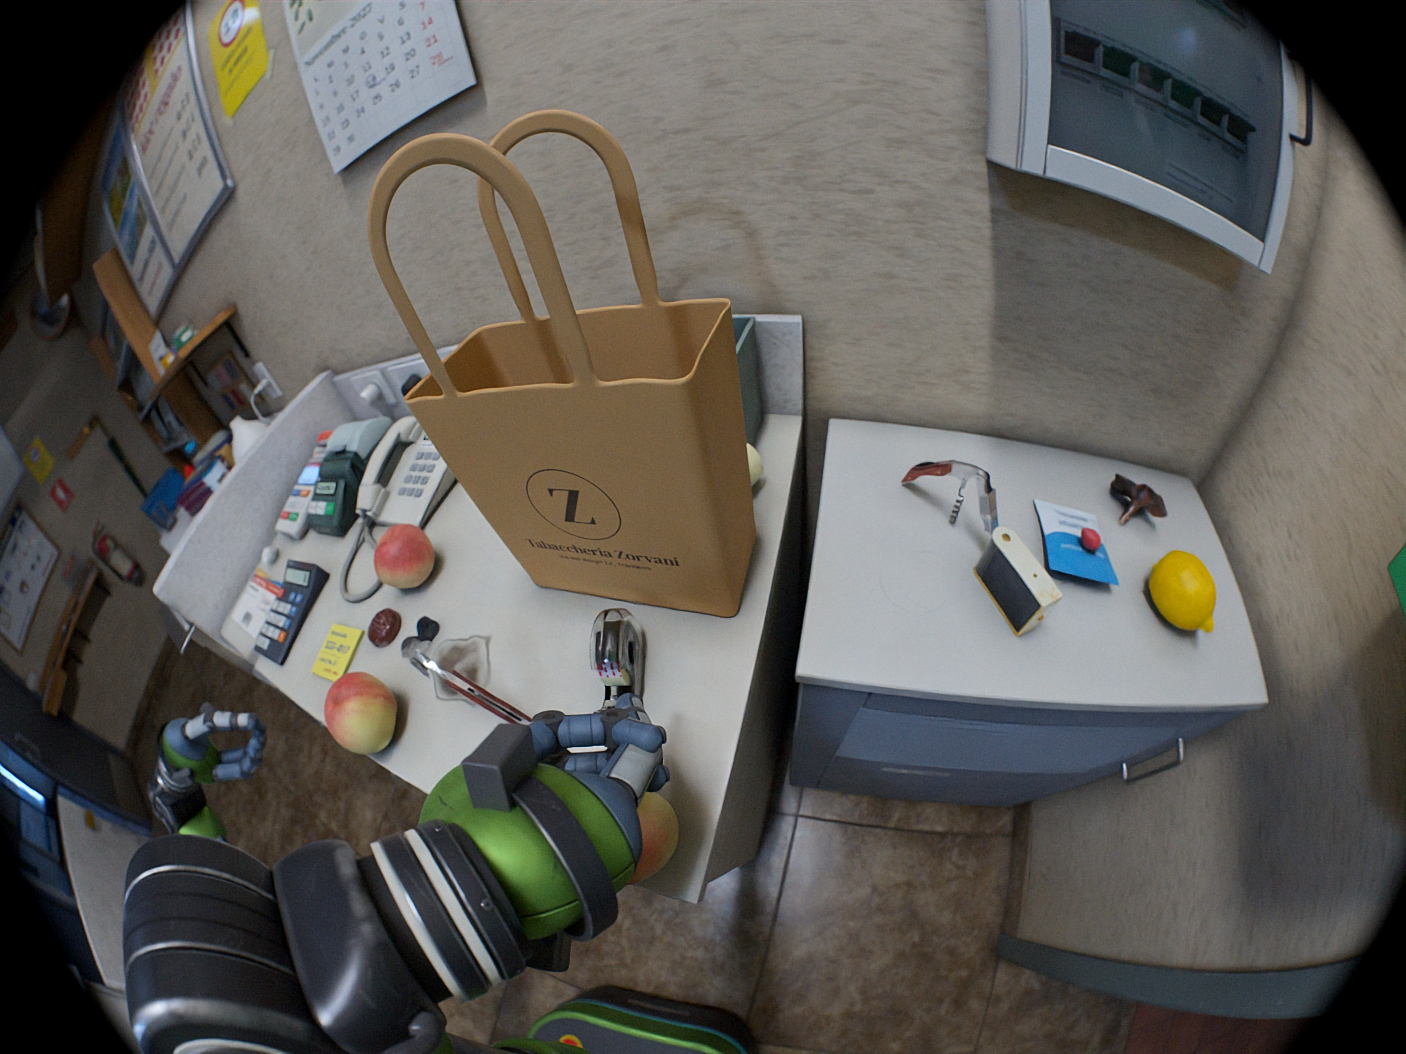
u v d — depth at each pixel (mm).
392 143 329
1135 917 347
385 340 626
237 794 1095
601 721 212
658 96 296
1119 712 328
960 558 426
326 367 704
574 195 401
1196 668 293
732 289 473
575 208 415
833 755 651
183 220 324
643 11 215
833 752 633
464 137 120
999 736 453
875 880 879
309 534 614
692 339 304
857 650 387
